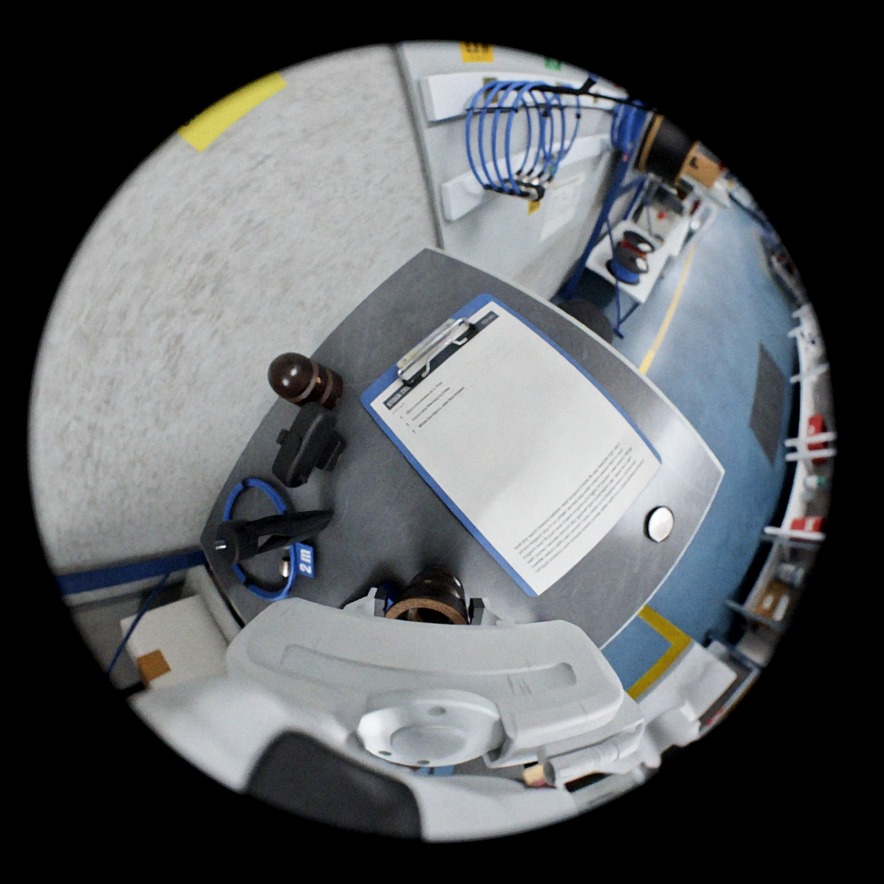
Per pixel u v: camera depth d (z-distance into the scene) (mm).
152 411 156
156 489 201
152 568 194
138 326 98
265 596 232
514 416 218
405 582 218
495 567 203
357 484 243
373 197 190
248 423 306
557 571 187
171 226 68
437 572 183
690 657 160
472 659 79
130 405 126
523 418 216
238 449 318
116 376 98
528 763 660
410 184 200
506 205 320
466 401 230
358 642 83
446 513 221
